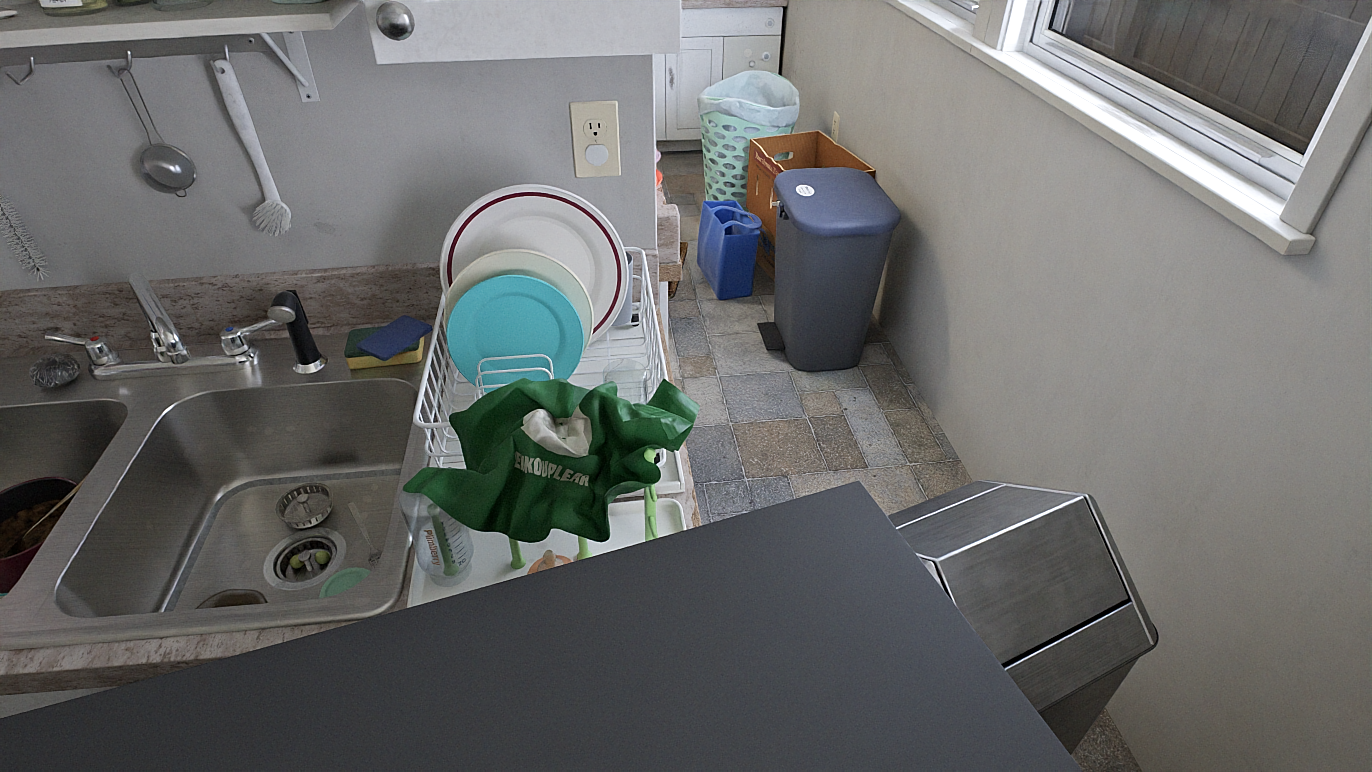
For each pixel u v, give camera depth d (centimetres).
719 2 372.7
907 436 238.9
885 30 261.2
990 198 201.2
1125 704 159.8
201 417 110.8
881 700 37.7
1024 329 189.8
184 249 114.1
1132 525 154.3
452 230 100.0
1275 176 120.3
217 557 107.7
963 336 222.6
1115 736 161.4
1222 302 127.2
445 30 71.4
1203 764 137.9
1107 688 115.1
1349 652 107.5
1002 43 188.6
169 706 37.1
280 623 78.5
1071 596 107.8
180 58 97.9
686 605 42.2
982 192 205.1
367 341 113.1
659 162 416.6
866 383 260.4
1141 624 109.4
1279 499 118.4
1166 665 146.6
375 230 116.4
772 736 36.2
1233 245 123.9
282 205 109.5
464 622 41.2
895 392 256.5
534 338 101.5
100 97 99.4
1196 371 134.2
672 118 408.3
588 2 71.6
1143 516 150.8
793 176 251.9
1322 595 111.6
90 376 112.3
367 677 38.5
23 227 107.2
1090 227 160.9
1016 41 187.8
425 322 124.7
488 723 36.7
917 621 41.4
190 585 103.5
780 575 43.8
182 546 106.2
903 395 255.3
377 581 83.1
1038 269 181.6
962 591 103.5
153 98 100.4
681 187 390.0
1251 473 123.6
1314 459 111.7
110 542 91.8
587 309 102.3
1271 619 121.2
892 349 276.5
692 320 291.2
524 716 37.0
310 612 79.6
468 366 101.0
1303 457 113.6
